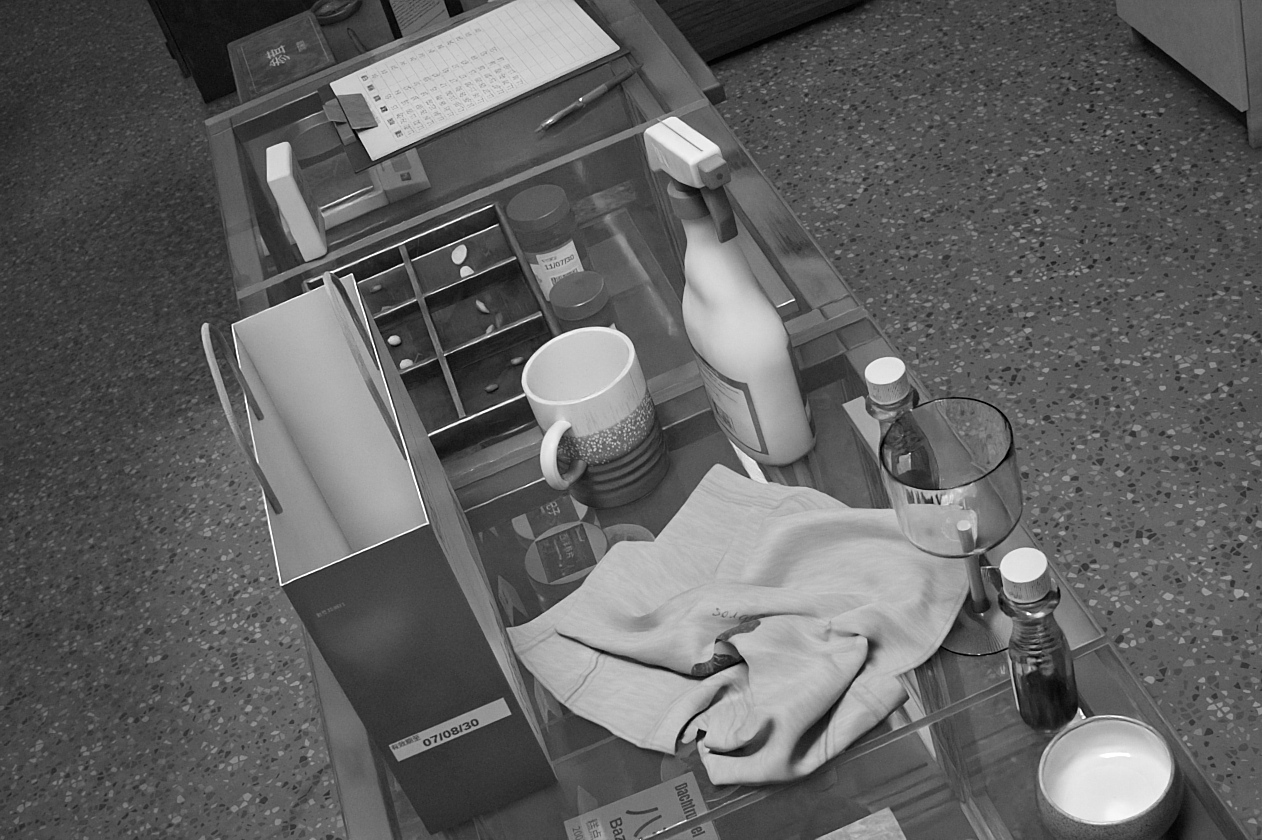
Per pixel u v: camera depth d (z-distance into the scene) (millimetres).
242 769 2577
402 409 1130
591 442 1252
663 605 1168
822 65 3649
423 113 1841
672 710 1115
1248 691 2184
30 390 3561
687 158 1123
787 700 1060
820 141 3429
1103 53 3395
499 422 1395
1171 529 2428
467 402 1438
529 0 1977
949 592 1127
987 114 3342
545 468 1228
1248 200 2928
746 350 1213
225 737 2638
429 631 1013
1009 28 3561
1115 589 2376
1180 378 2650
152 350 3539
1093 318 2812
